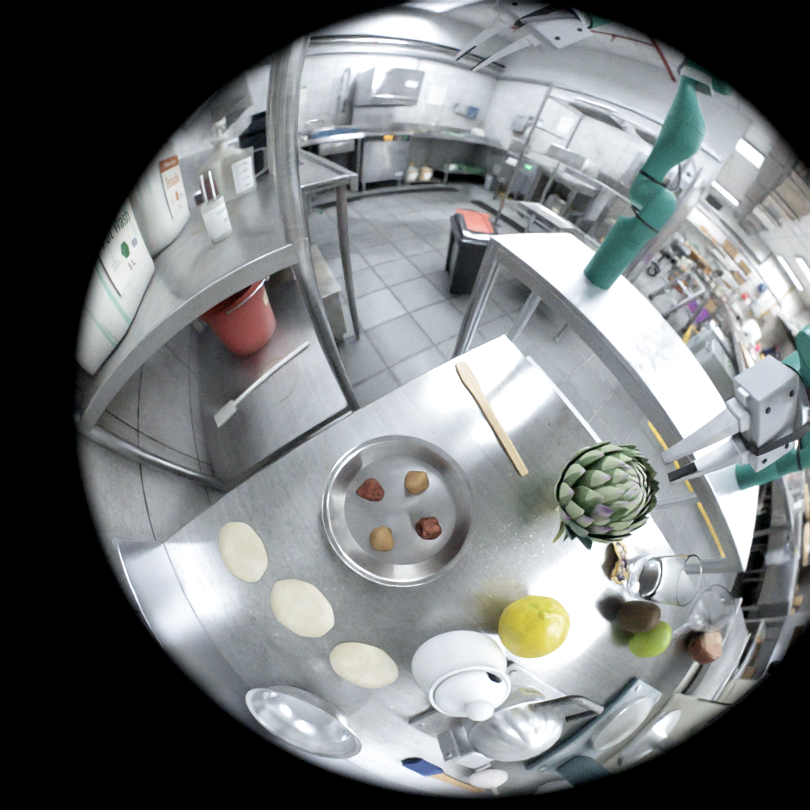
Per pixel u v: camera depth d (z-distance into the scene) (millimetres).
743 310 4279
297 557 176
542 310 1747
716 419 146
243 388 434
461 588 211
